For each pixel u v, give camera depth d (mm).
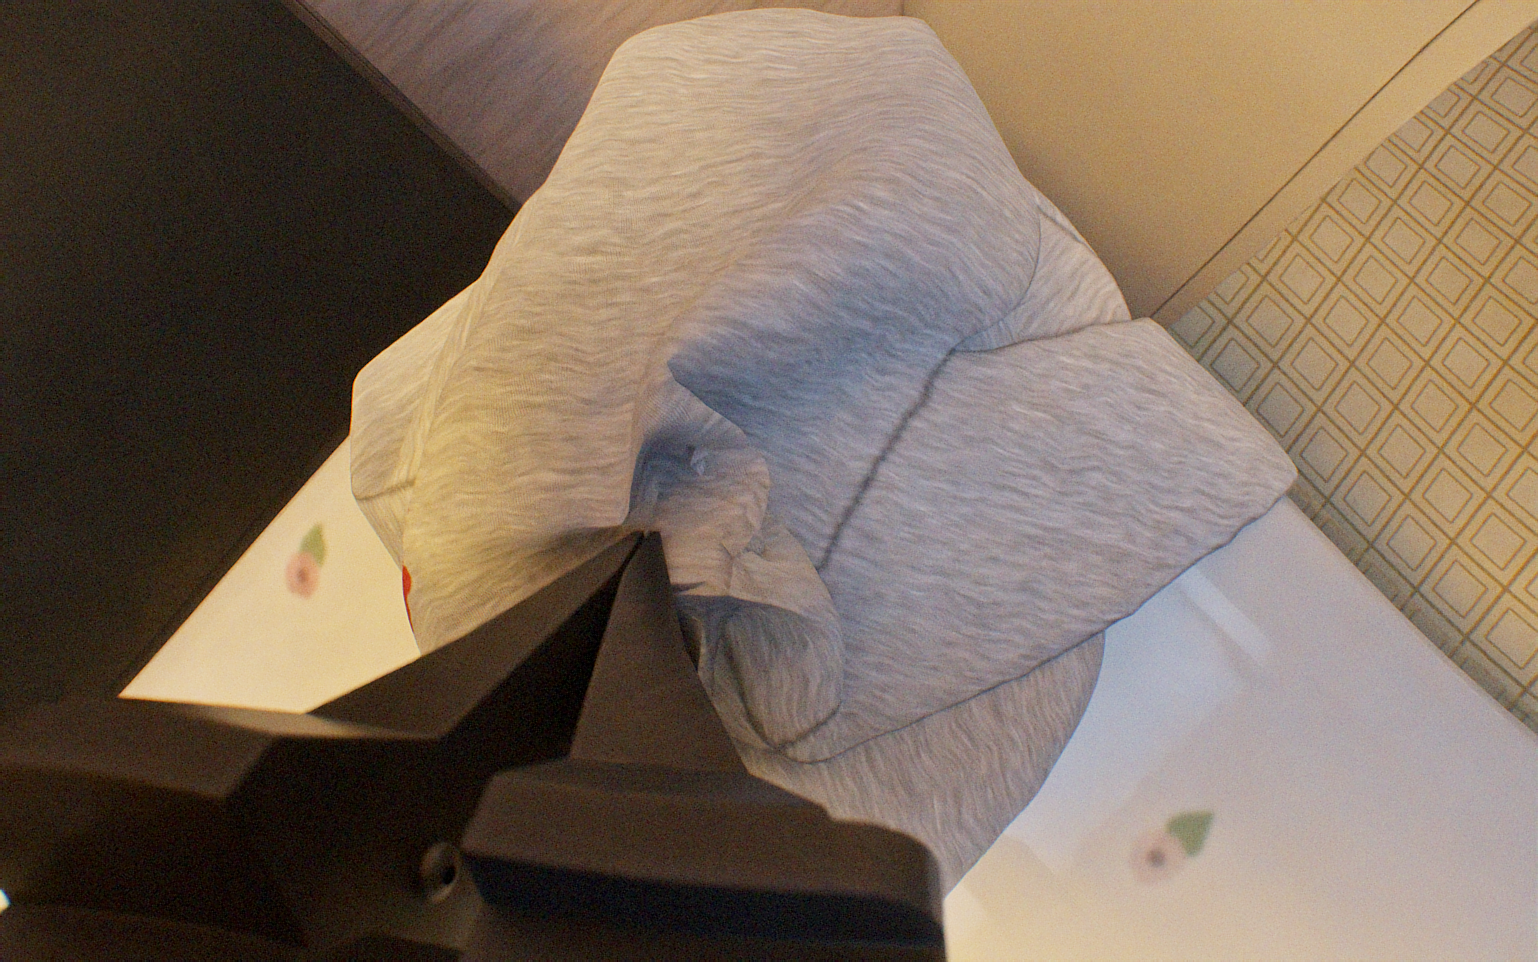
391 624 166
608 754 65
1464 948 114
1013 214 137
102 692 326
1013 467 134
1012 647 126
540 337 140
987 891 131
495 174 426
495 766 75
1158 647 138
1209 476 138
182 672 173
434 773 65
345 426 341
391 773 59
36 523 233
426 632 125
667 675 78
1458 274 803
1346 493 772
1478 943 114
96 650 302
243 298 247
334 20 280
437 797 65
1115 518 132
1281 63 337
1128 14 407
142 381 233
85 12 149
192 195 204
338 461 179
